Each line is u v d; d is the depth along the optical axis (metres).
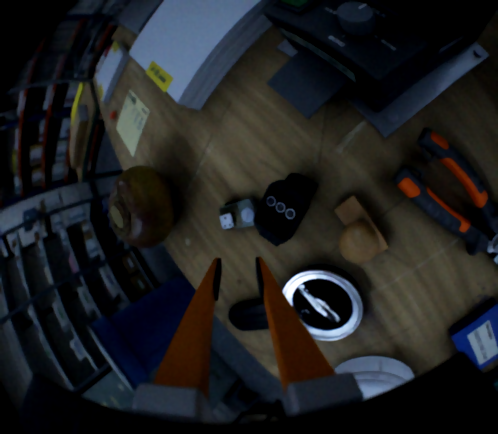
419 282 0.199
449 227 0.152
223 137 0.232
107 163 1.854
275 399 1.914
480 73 0.089
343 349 0.268
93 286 1.641
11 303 0.522
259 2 0.109
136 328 1.110
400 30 0.067
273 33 0.158
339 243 0.151
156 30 0.154
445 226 0.153
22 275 0.684
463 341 0.178
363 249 0.139
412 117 0.149
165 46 0.162
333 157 0.195
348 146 0.185
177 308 1.447
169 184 0.287
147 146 0.292
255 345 0.336
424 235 0.183
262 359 0.344
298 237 0.239
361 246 0.138
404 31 0.066
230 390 2.240
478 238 0.139
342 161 0.193
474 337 0.170
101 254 1.591
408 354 0.231
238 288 0.303
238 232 0.269
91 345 1.324
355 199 0.185
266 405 2.056
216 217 0.276
